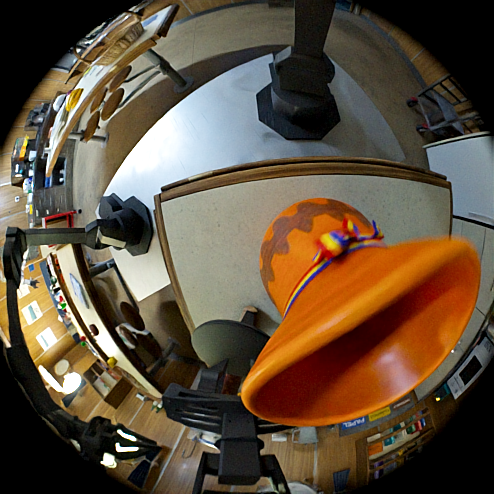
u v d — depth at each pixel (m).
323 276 0.056
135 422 0.558
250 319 0.266
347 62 0.434
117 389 0.795
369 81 0.465
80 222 1.452
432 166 0.499
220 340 0.237
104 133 0.979
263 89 0.252
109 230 0.317
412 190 0.174
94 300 0.538
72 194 1.365
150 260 0.462
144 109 0.855
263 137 0.303
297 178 0.222
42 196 0.715
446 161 0.324
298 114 0.229
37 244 0.117
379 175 0.189
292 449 0.458
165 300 1.380
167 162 0.358
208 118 0.306
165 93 0.788
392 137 0.223
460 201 0.299
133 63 0.589
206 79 0.720
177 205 0.270
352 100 0.218
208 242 0.280
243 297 0.300
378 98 0.515
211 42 0.522
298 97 0.195
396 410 0.372
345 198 0.215
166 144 0.343
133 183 0.395
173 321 1.456
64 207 1.215
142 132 0.933
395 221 0.202
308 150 0.294
